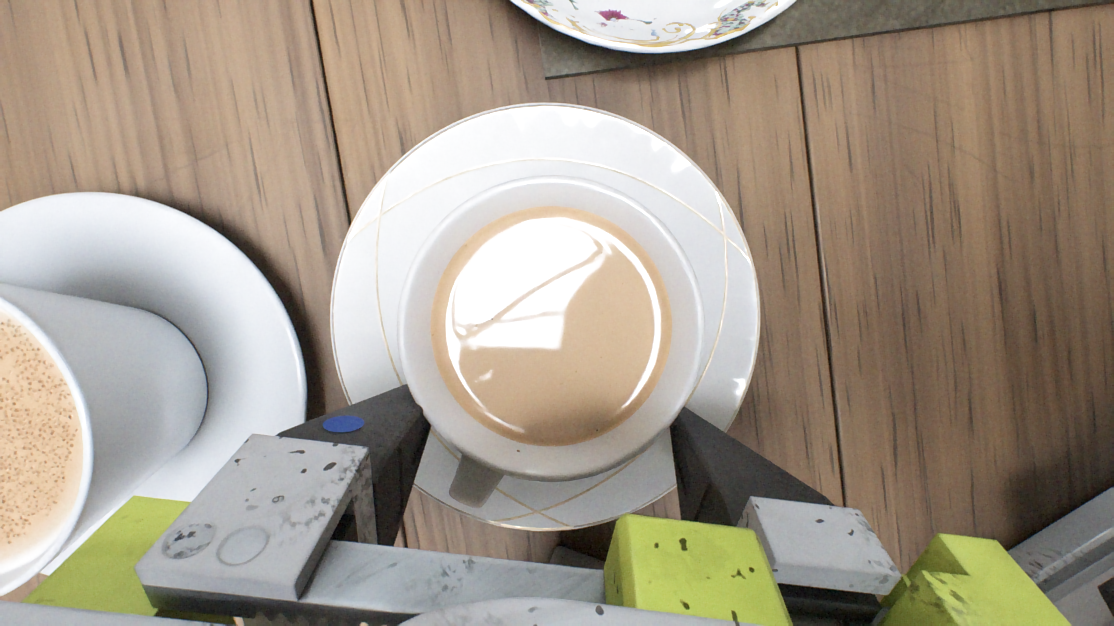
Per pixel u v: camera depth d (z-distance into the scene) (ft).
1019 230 0.608
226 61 0.563
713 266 0.555
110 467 0.403
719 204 0.535
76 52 0.557
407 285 0.415
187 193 0.572
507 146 0.538
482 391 0.465
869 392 0.616
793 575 0.268
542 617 0.186
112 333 0.445
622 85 0.580
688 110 0.584
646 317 0.465
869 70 0.588
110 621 0.206
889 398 0.617
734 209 0.594
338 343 0.531
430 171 0.532
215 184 0.572
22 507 0.400
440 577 0.242
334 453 0.287
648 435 0.434
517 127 0.529
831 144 0.593
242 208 0.575
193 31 0.560
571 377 0.467
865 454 0.622
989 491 0.630
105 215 0.531
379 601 0.228
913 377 0.617
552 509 0.560
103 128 0.564
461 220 0.419
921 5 0.574
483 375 0.464
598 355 0.467
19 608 0.206
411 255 0.555
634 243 0.456
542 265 0.459
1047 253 0.611
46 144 0.563
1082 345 0.621
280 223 0.578
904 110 0.593
